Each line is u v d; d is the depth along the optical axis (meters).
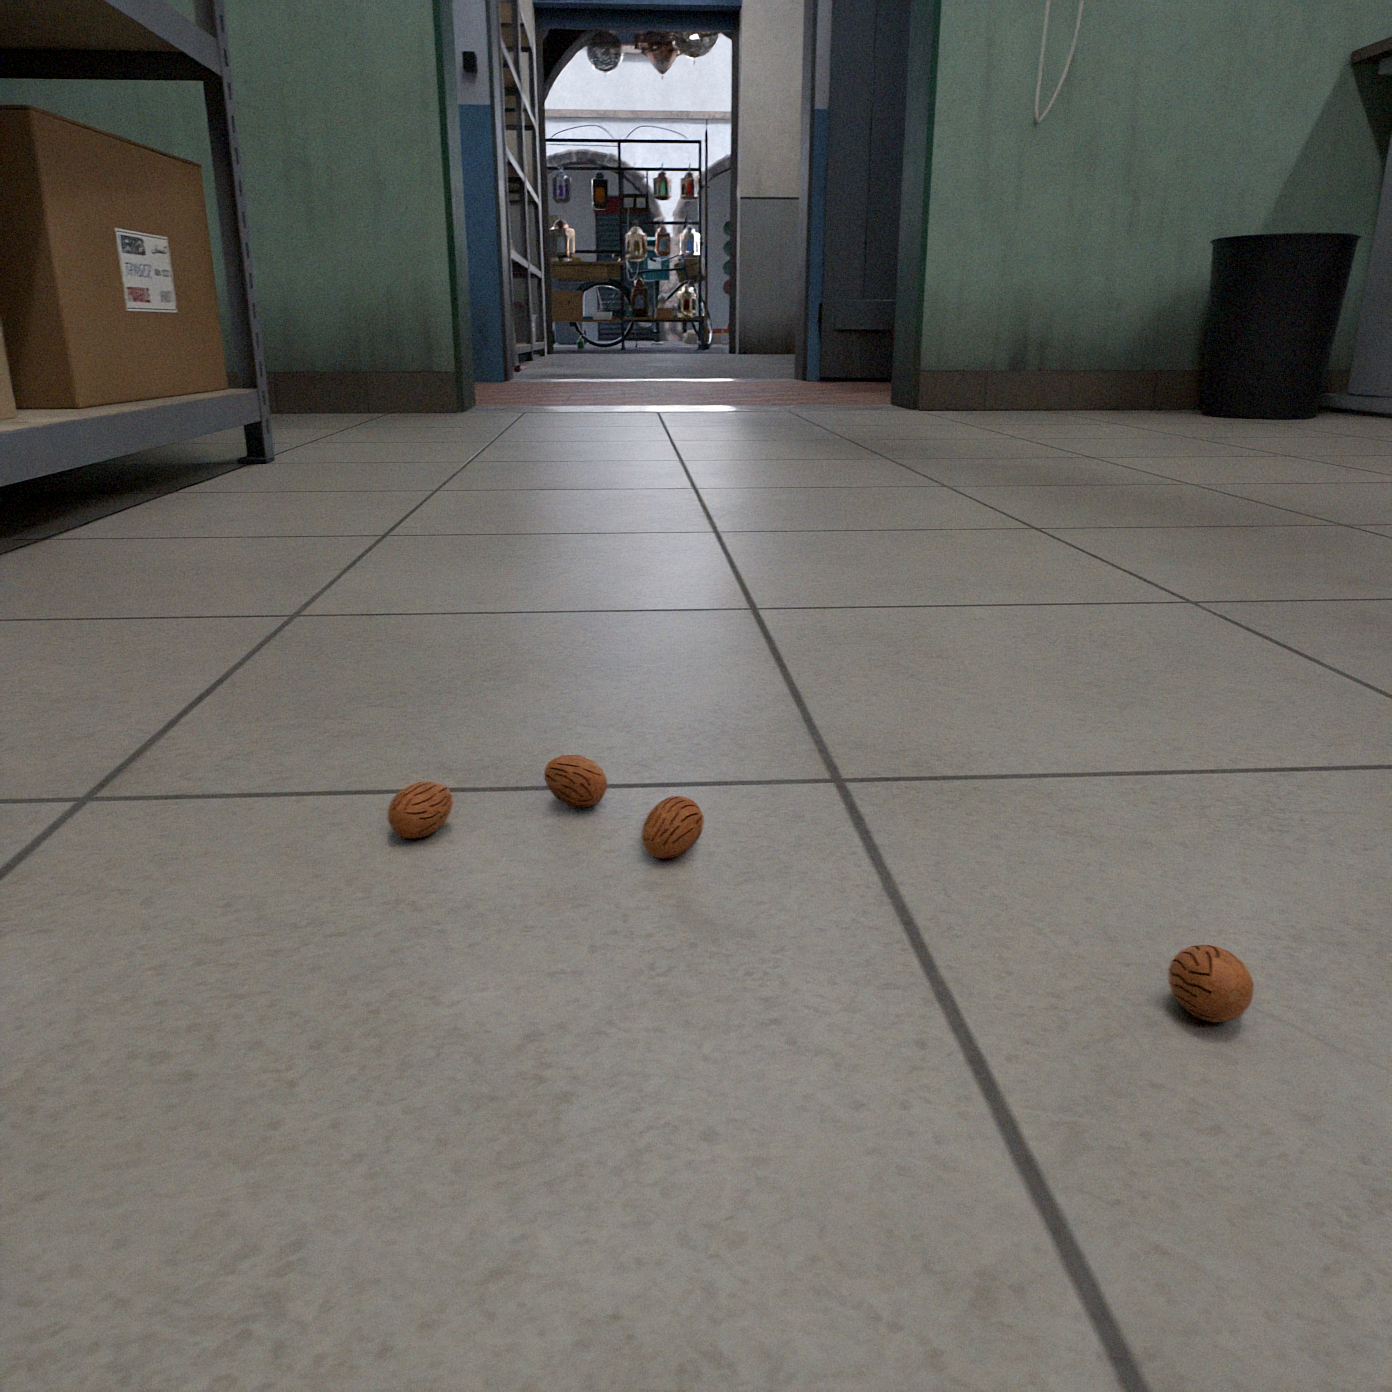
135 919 0.353
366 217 2.391
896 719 0.534
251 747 0.498
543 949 0.336
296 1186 0.243
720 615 0.729
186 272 1.395
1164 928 0.347
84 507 1.174
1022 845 0.403
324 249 2.405
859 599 0.773
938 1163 0.249
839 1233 0.230
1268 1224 0.232
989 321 2.540
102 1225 0.232
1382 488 1.319
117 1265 0.222
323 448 1.763
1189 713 0.543
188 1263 0.223
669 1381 0.198
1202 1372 0.199
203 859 0.393
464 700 0.562
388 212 2.391
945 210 2.462
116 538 0.999
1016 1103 0.269
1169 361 2.593
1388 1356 0.202
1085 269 2.519
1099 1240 0.228
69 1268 0.221
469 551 0.941
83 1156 0.251
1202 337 2.582
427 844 0.404
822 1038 0.293
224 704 0.555
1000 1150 0.253
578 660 0.630
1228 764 0.479
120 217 1.231
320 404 2.498
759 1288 0.217
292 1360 0.202
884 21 3.682
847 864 0.389
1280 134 2.460
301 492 1.284
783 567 0.877
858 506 1.182
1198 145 2.456
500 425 2.193
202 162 2.339
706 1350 0.204
